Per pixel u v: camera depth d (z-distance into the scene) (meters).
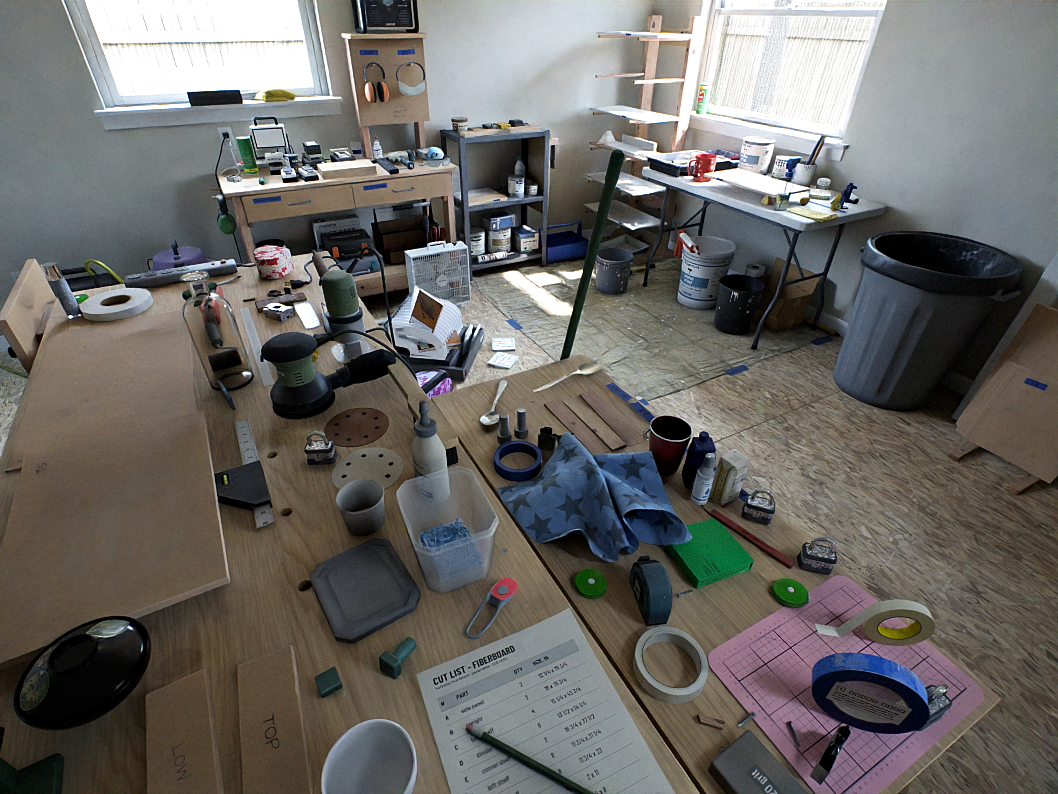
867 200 2.809
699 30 3.322
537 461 1.054
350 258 3.220
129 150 2.803
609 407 1.230
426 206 3.572
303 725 0.618
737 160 3.434
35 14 2.411
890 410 2.584
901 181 2.686
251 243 2.826
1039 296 2.195
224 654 0.699
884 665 0.628
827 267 2.967
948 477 2.214
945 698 0.680
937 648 0.775
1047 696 1.508
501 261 3.807
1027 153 2.246
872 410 2.583
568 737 0.620
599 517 0.918
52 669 0.593
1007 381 2.247
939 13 2.374
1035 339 2.178
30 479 0.901
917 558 1.885
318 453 0.972
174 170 2.935
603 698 0.656
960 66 2.360
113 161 2.796
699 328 3.234
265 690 0.644
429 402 1.042
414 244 3.410
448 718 0.636
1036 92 2.172
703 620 0.808
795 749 0.665
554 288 3.678
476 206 3.508
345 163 2.970
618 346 3.054
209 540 0.800
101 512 0.843
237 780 0.585
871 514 2.049
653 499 0.956
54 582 0.740
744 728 0.687
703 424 2.488
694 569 0.855
